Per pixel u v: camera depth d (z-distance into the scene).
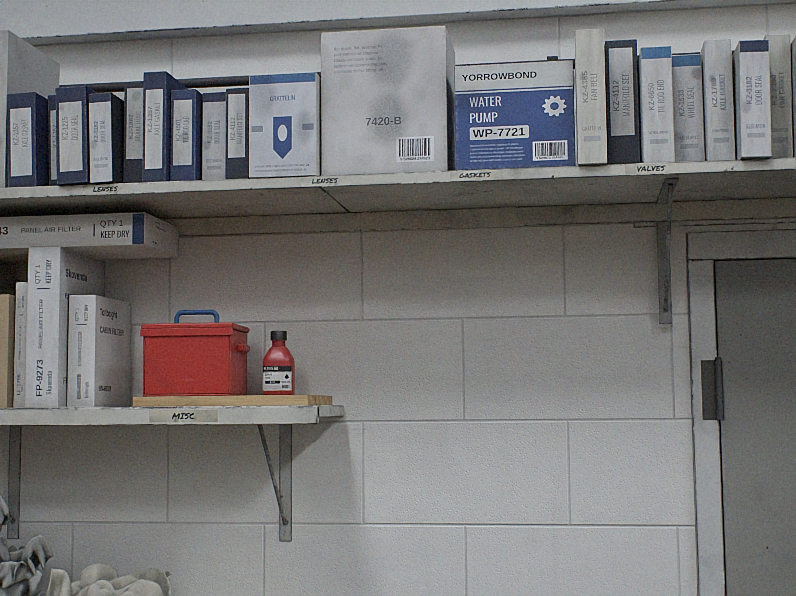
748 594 2.234
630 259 2.337
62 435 2.478
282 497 2.391
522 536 2.317
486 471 2.339
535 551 2.310
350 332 2.407
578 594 2.290
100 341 2.305
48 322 2.259
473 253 2.384
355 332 2.405
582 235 2.355
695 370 2.284
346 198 2.253
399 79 2.154
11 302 2.272
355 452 2.382
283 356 2.278
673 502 2.280
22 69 2.332
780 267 2.282
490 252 2.379
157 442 2.446
